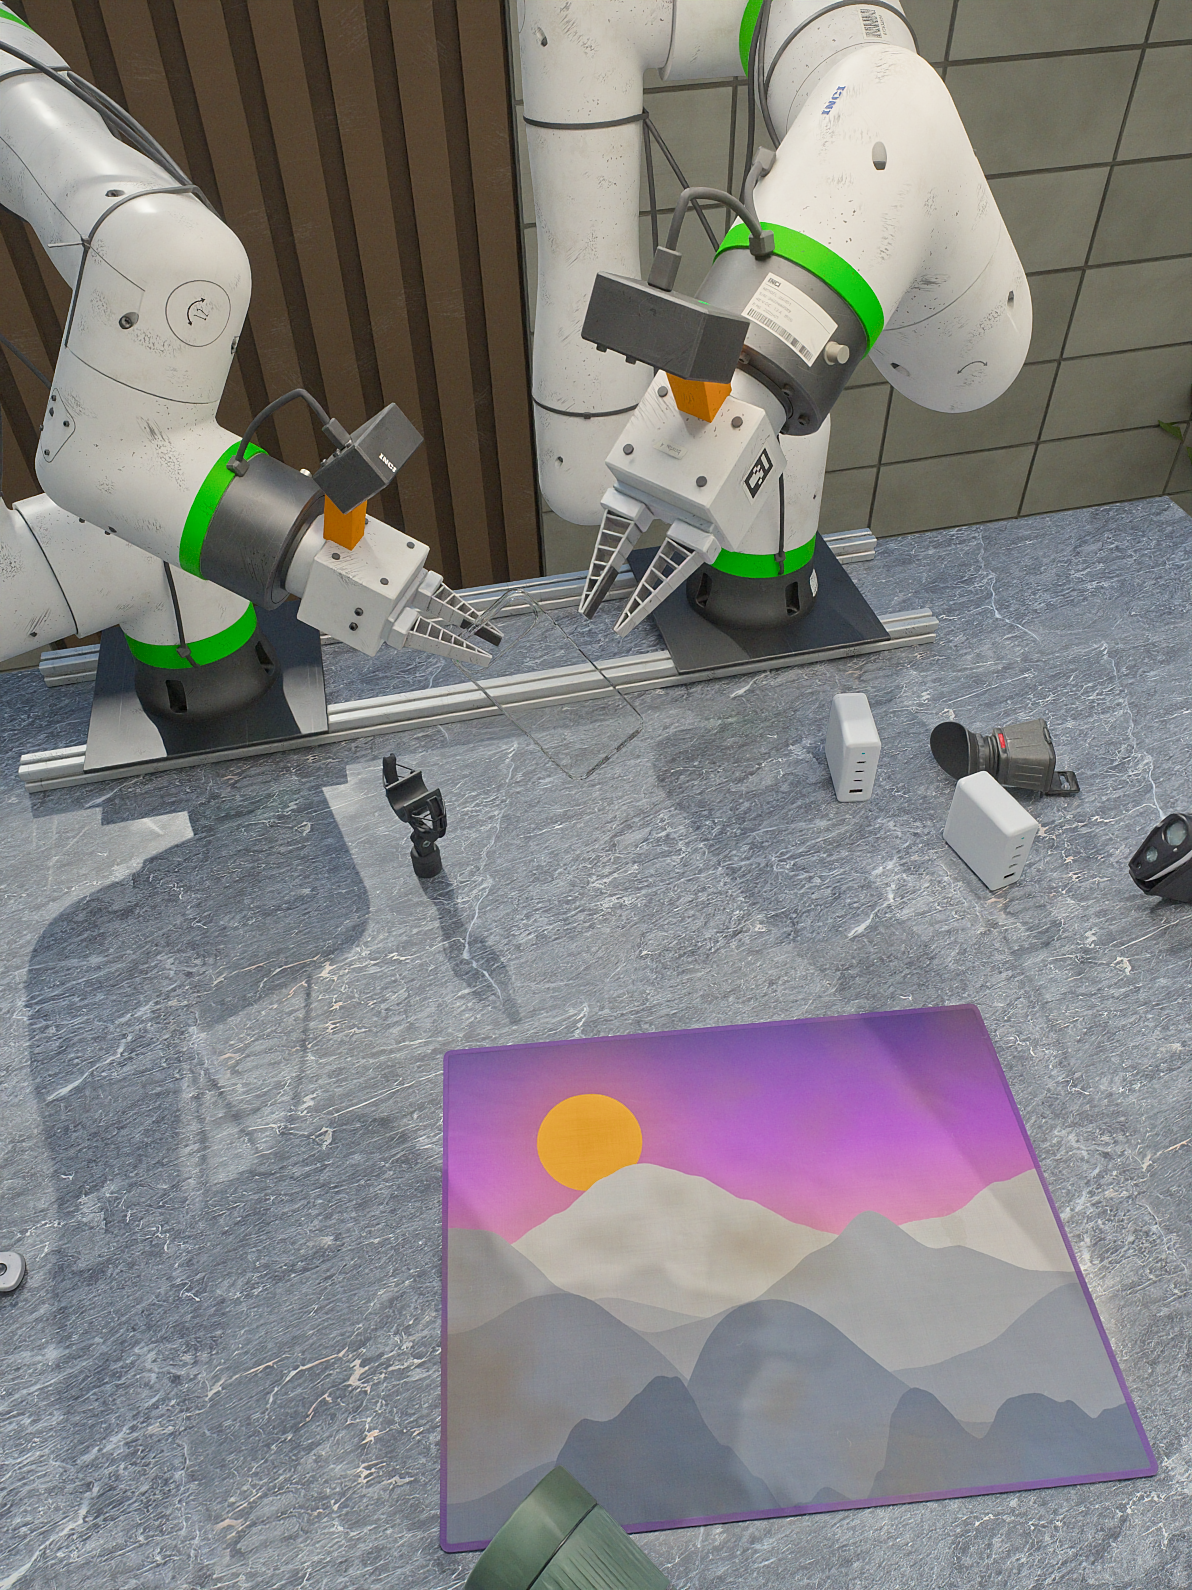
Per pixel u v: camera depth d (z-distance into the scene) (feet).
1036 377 8.390
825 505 8.756
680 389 1.991
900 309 2.206
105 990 3.313
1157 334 8.368
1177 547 4.798
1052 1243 2.707
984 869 3.474
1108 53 6.928
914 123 1.954
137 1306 2.665
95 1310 2.661
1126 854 3.584
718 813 3.758
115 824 3.795
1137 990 3.220
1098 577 4.657
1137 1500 2.333
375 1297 2.665
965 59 6.799
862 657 4.325
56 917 3.514
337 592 2.616
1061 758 3.902
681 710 4.133
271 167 6.464
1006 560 4.762
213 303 2.379
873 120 1.954
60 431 2.493
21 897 3.576
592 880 3.565
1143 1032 3.121
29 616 3.410
